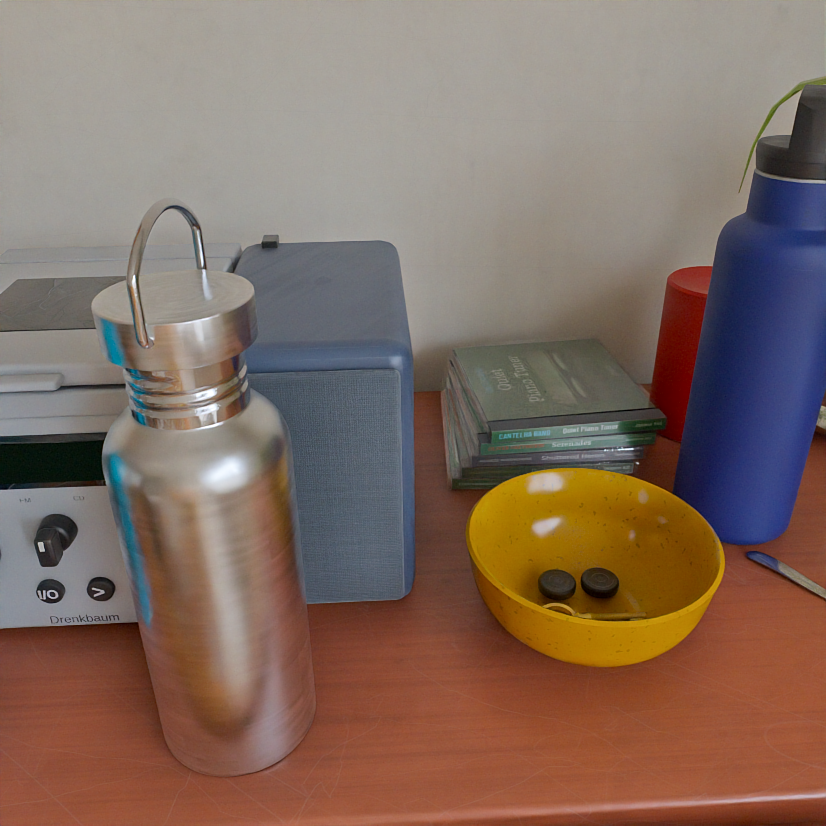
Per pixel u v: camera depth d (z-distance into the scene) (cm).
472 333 67.7
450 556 48.9
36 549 37.7
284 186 61.0
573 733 37.3
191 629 31.1
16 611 42.2
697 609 36.4
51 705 39.2
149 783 35.3
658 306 67.5
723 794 34.5
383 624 43.8
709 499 48.4
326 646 42.4
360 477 39.0
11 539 40.0
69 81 56.7
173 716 34.3
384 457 38.6
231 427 29.1
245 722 33.9
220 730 33.9
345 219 62.5
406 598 45.6
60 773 35.8
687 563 42.6
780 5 56.8
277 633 32.9
